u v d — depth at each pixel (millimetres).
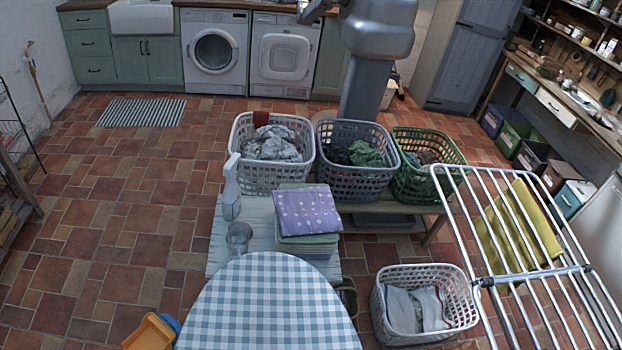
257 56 2655
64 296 1311
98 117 2439
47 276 1363
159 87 2828
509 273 727
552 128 2622
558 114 2119
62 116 2395
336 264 1006
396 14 1455
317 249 952
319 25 2480
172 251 1631
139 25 2283
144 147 2226
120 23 2245
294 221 925
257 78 2807
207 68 2663
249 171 1373
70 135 2220
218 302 567
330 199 1037
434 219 2063
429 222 2037
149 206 1831
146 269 1523
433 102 3143
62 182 1853
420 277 1706
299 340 535
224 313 553
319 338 541
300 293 607
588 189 2007
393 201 1628
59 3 2108
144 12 2211
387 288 1476
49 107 2239
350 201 1571
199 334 515
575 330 1474
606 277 1472
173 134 2381
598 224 1584
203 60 2683
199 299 566
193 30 2434
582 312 1573
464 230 2018
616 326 1334
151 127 2416
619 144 1582
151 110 2585
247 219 1096
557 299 1643
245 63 2693
